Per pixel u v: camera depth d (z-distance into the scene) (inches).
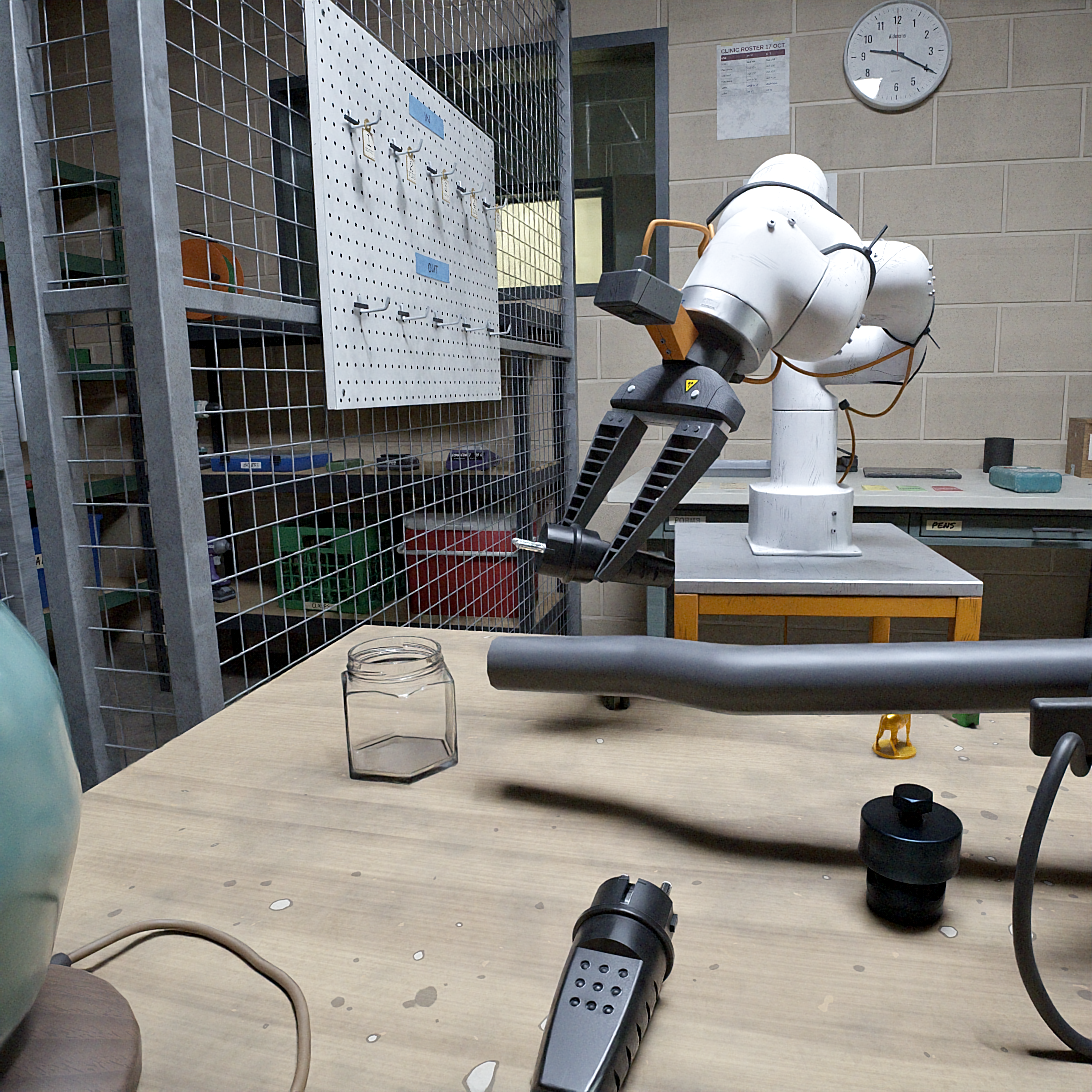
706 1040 12.01
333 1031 12.32
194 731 23.77
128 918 15.09
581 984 11.74
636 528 21.38
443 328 60.73
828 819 18.20
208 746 22.73
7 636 9.71
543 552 21.90
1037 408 95.89
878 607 34.24
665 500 21.35
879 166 95.25
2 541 36.10
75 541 37.43
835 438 39.63
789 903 15.24
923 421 99.47
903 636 104.62
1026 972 11.32
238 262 110.98
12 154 33.86
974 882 15.64
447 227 60.87
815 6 93.61
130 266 33.42
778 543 39.72
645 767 21.01
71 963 13.32
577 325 107.46
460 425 113.94
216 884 16.19
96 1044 11.08
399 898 15.70
